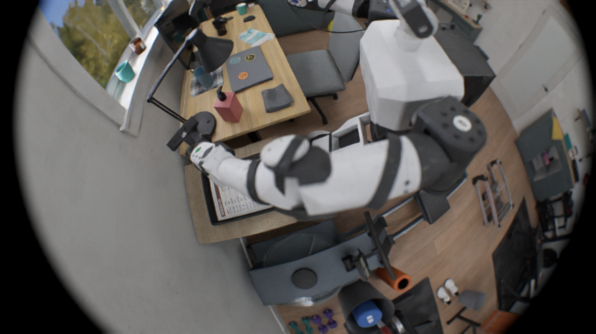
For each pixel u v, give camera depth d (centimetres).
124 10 43.9
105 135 29.4
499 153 131.2
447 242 96.0
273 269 72.4
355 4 41.8
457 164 18.0
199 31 38.4
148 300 15.9
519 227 73.4
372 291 67.0
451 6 176.7
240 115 75.2
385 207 119.9
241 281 70.1
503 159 126.3
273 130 154.7
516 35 99.8
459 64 24.1
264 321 57.2
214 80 87.2
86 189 17.0
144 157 47.2
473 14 164.2
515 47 109.9
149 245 30.9
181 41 69.4
